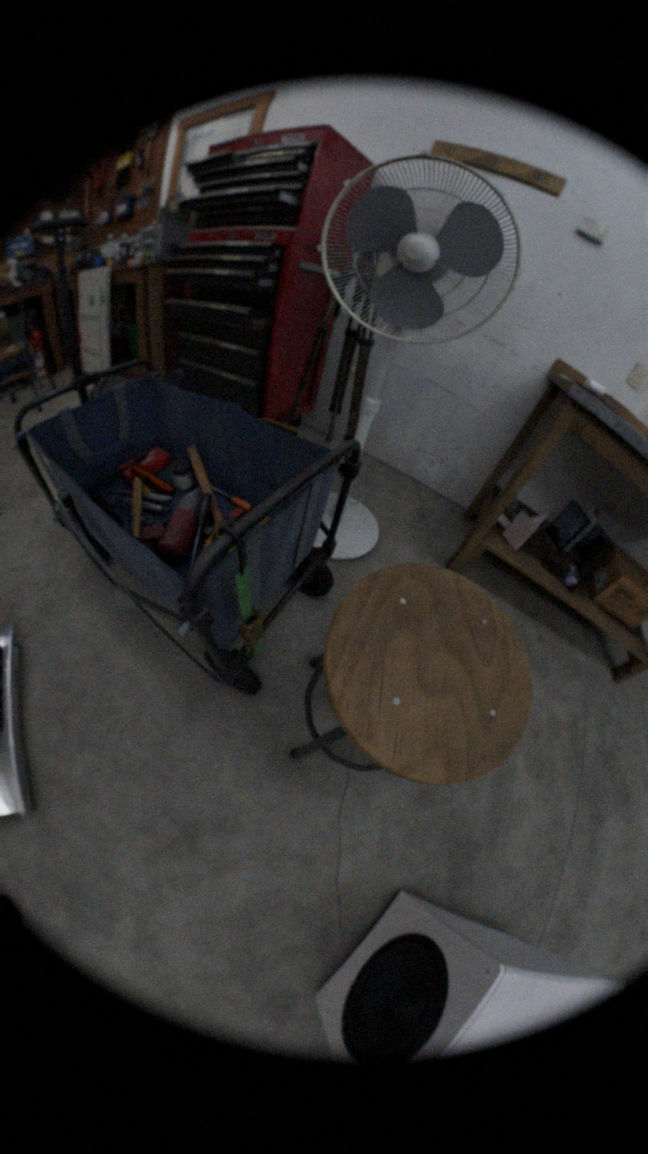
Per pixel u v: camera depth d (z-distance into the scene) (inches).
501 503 37.07
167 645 29.46
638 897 17.74
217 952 11.23
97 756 19.36
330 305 35.07
